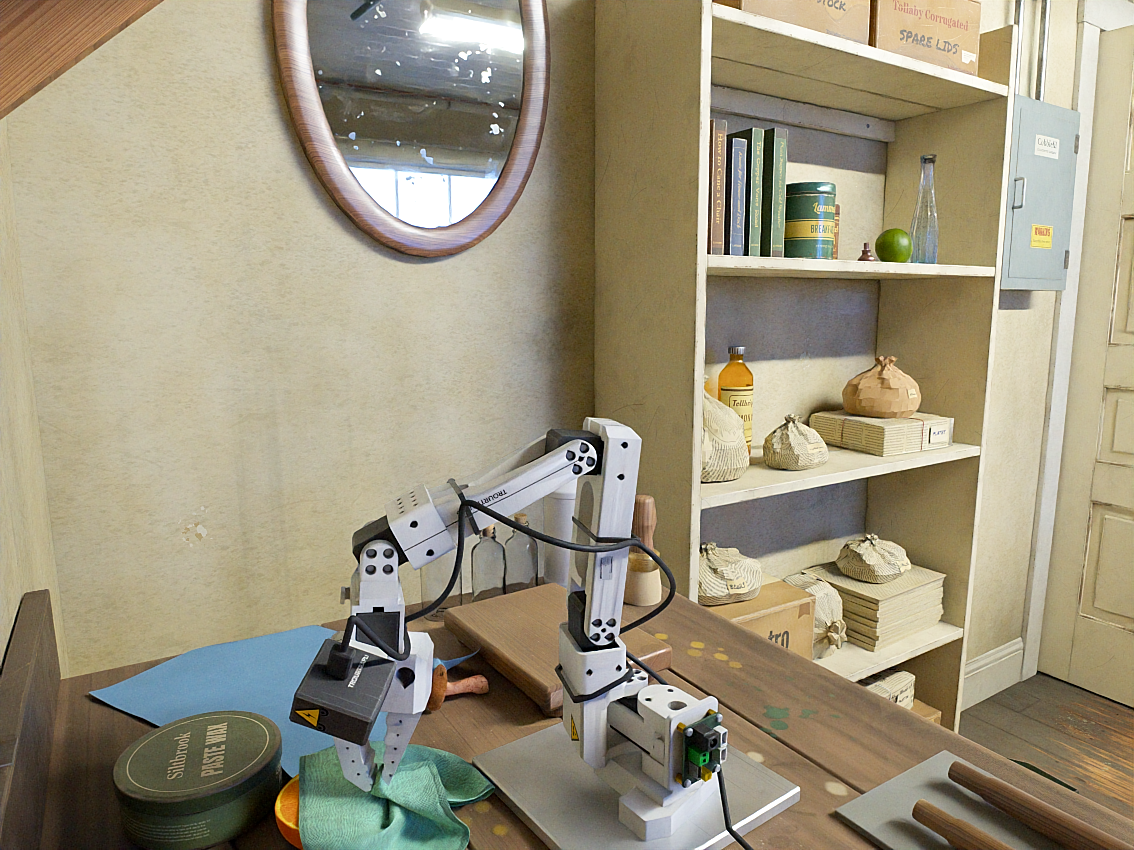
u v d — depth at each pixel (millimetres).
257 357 1079
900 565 1622
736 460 1276
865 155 1692
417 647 464
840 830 494
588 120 1308
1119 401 2191
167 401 1026
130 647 1042
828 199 1331
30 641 574
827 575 1673
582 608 493
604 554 477
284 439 1115
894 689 1638
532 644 691
